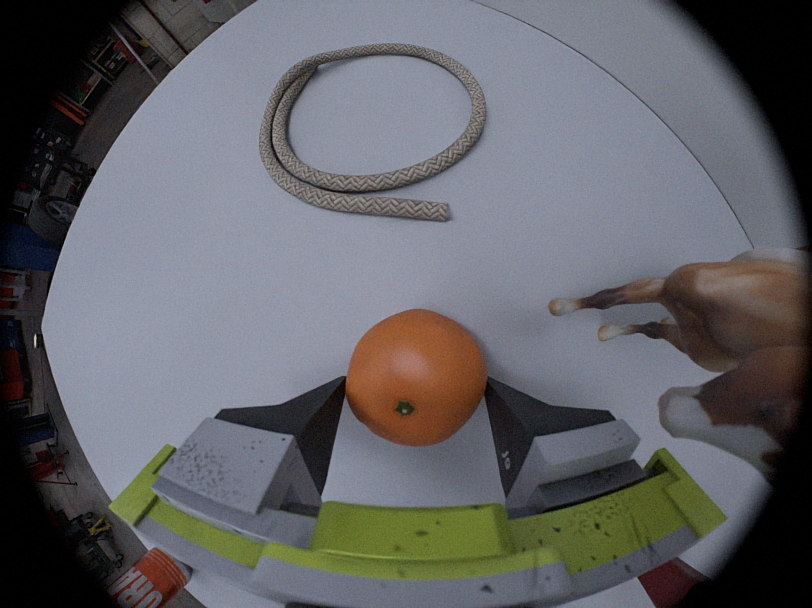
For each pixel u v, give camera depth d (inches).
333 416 4.04
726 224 5.09
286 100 6.02
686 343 2.34
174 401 6.22
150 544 6.16
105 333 6.72
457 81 6.09
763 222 3.92
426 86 6.14
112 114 54.94
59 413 48.70
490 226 5.81
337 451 5.79
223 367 6.11
